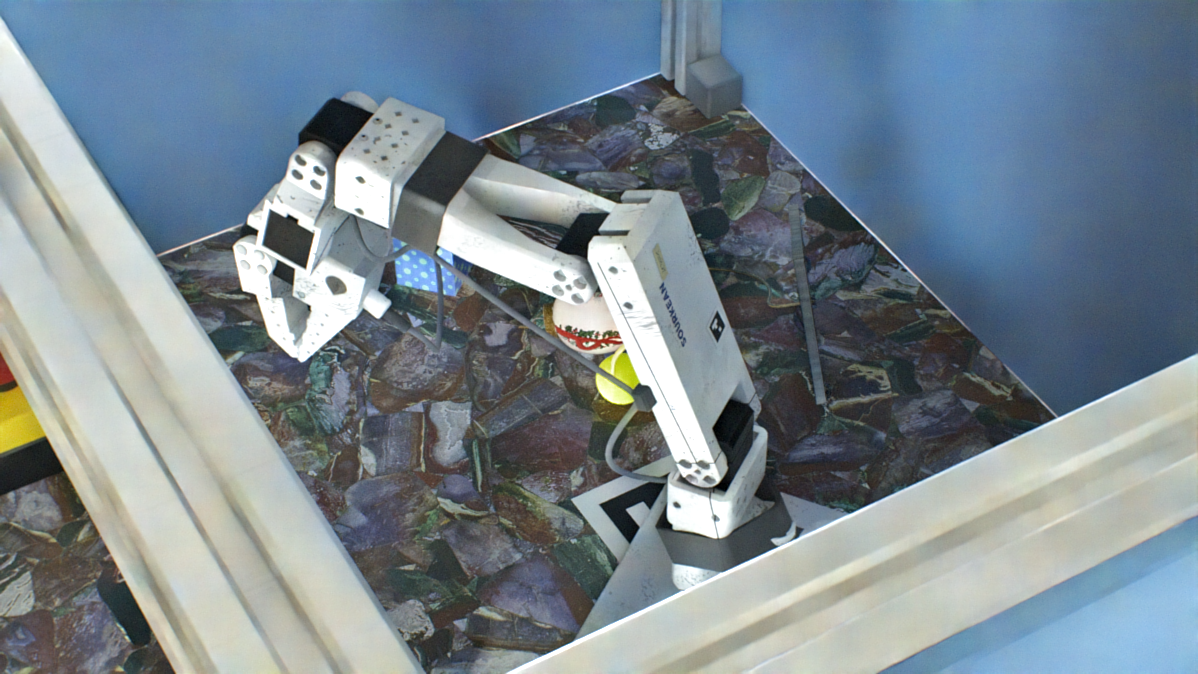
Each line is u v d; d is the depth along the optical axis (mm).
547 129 1441
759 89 1428
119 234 419
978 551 370
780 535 1071
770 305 1243
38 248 426
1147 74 1063
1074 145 1138
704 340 1015
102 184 429
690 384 1005
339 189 1008
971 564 359
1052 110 1144
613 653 347
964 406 1259
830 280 1335
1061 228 1177
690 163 1415
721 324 1028
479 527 1196
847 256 1351
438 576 1172
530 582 1169
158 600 365
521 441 1242
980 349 1292
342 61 1333
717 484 1057
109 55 1243
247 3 1270
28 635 1146
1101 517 366
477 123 1424
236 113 1316
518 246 986
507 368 1283
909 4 1229
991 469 374
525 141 1432
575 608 1156
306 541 364
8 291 408
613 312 985
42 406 413
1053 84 1135
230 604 354
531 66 1417
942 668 344
